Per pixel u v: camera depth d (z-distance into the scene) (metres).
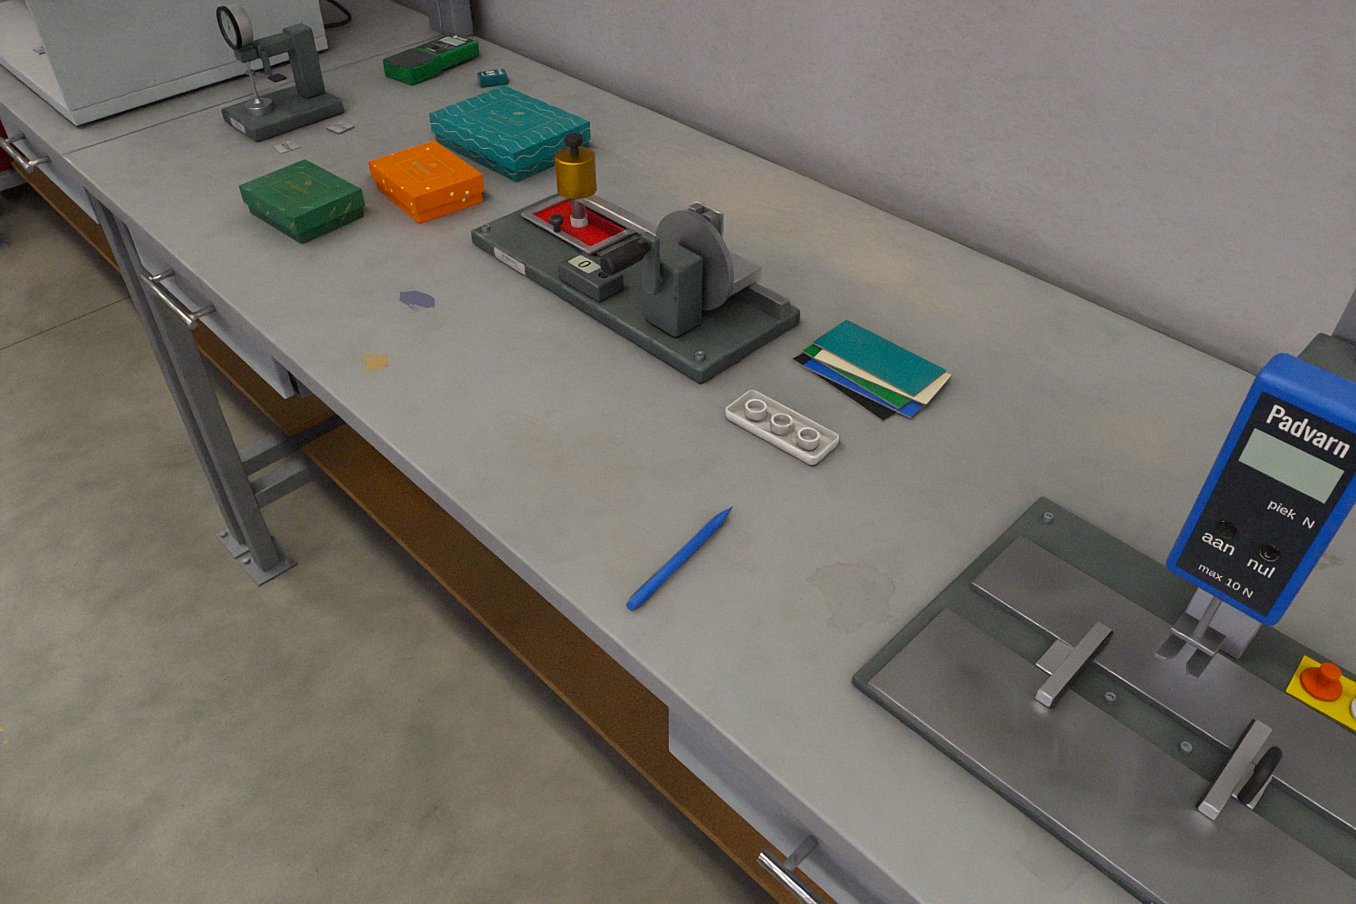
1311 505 0.535
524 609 1.677
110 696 1.799
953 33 1.151
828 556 0.858
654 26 1.498
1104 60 1.039
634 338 1.080
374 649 1.883
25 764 1.693
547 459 0.949
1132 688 0.739
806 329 1.108
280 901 1.524
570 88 1.610
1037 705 0.726
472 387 1.031
